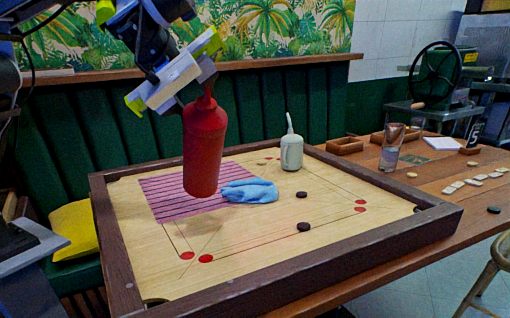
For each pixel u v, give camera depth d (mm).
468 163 1084
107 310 1348
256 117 1707
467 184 958
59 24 1249
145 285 540
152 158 1545
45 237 719
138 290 502
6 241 665
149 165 996
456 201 867
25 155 1309
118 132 1441
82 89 1309
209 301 473
